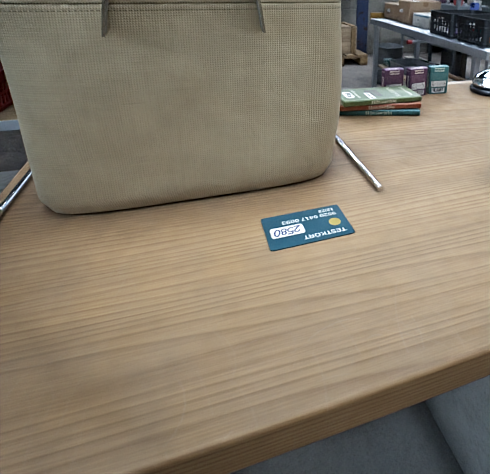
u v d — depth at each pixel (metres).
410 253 0.376
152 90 0.395
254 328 0.291
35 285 0.322
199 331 0.287
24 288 0.318
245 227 0.407
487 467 0.496
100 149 0.395
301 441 0.238
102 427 0.222
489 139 0.645
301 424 0.234
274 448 0.232
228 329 0.289
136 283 0.329
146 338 0.280
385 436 0.593
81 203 0.407
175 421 0.227
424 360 0.270
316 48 0.455
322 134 0.485
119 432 0.220
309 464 0.555
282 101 0.452
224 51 0.415
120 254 0.362
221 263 0.356
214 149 0.439
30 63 0.359
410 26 3.395
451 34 2.809
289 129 0.463
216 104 0.426
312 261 0.362
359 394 0.247
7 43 0.353
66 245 0.371
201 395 0.242
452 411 0.567
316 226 0.410
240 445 0.222
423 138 0.643
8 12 0.345
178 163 0.429
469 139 0.643
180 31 0.394
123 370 0.256
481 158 0.577
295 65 0.448
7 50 0.355
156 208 0.434
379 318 0.303
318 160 0.493
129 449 0.212
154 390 0.244
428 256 0.372
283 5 0.429
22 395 0.237
